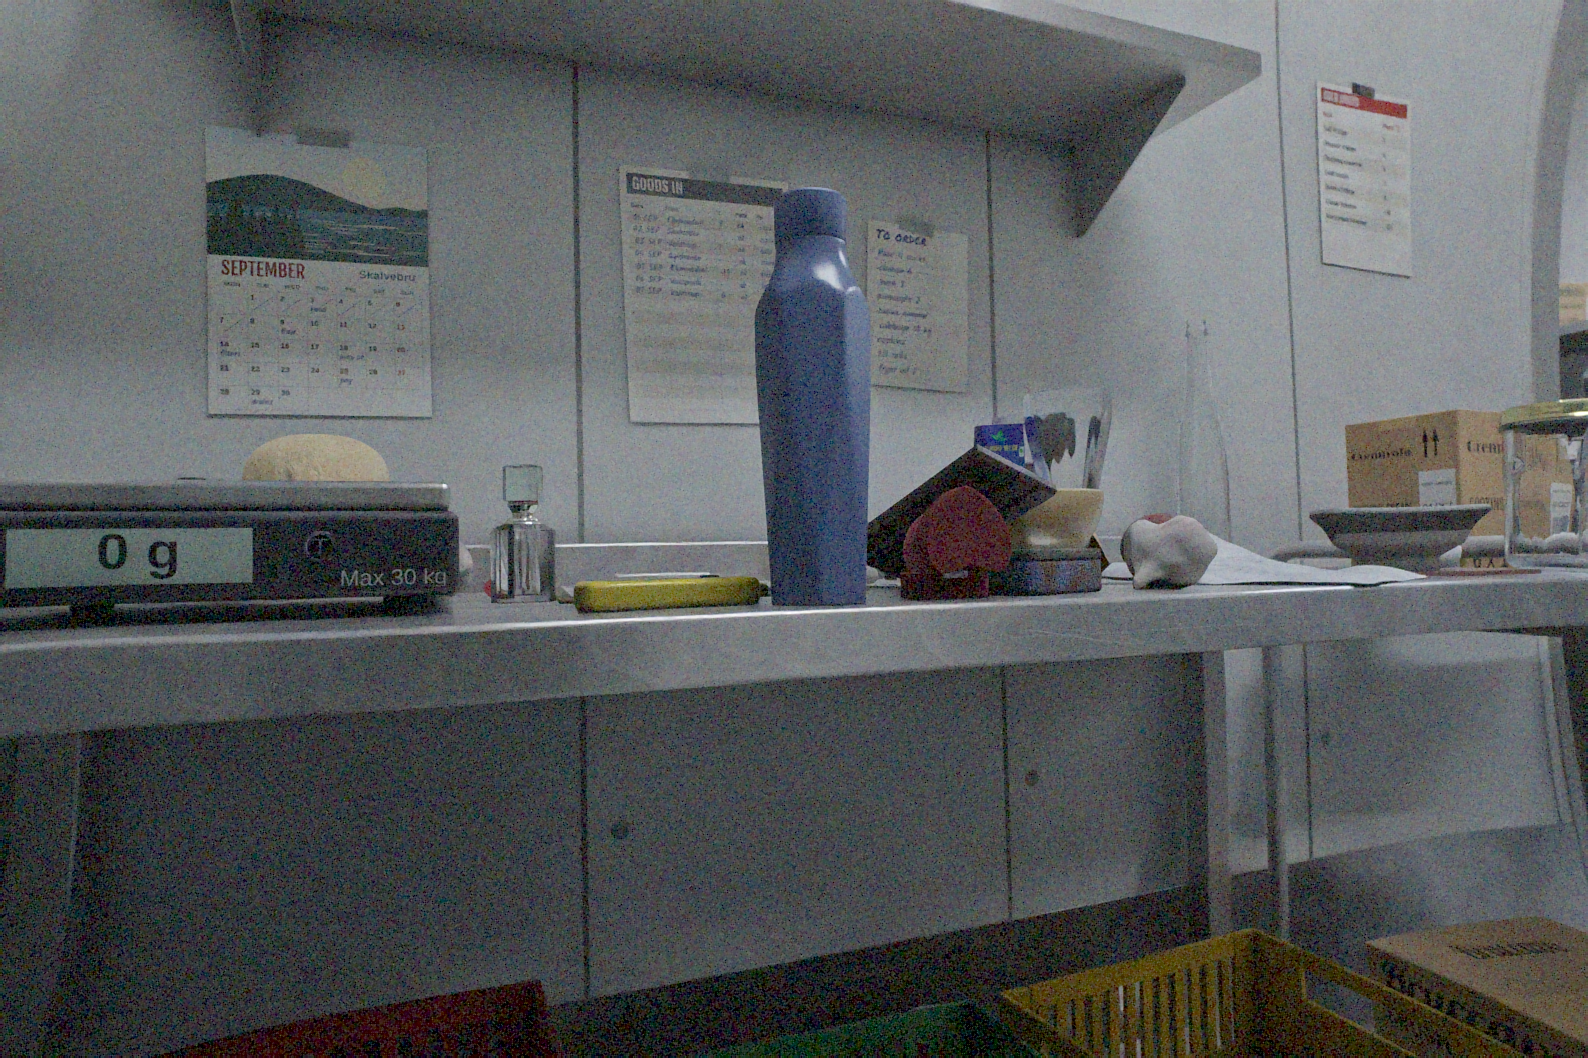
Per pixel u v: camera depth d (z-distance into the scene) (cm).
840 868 112.5
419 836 95.7
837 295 55.9
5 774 83.8
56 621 55.7
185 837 88.2
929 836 117.0
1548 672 161.8
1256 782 137.0
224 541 50.4
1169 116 120.9
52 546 47.6
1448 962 118.9
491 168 101.2
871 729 114.8
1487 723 155.9
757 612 51.2
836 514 55.7
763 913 108.7
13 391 85.1
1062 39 102.2
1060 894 123.7
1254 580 73.5
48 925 78.7
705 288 109.1
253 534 51.0
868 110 118.3
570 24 97.5
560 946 100.3
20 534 47.2
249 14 88.4
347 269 95.3
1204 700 124.7
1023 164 126.5
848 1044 95.8
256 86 90.8
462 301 99.5
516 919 98.8
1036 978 121.7
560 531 102.2
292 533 51.7
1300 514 142.4
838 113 116.7
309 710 43.0
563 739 101.4
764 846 109.1
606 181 105.7
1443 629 71.1
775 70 108.0
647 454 106.1
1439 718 152.0
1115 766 127.8
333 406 94.3
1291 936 138.2
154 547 49.2
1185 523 69.2
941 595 60.9
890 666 53.8
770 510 57.1
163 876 87.4
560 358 103.0
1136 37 103.6
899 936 114.9
